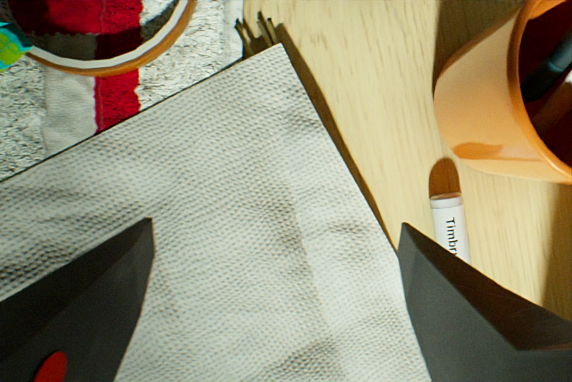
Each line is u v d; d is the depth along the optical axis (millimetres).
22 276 167
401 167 237
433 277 100
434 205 230
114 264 80
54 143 178
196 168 198
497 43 168
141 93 194
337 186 218
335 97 230
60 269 74
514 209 257
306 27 228
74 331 68
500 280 249
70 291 69
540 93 207
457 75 208
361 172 230
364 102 235
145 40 196
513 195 258
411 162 240
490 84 169
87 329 72
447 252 108
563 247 265
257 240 203
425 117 245
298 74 224
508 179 258
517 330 79
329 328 214
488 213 251
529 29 232
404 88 243
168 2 202
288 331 205
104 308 77
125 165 187
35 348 59
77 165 180
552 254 262
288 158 211
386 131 237
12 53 165
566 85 197
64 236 175
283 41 224
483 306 86
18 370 56
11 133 173
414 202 238
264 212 206
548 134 258
